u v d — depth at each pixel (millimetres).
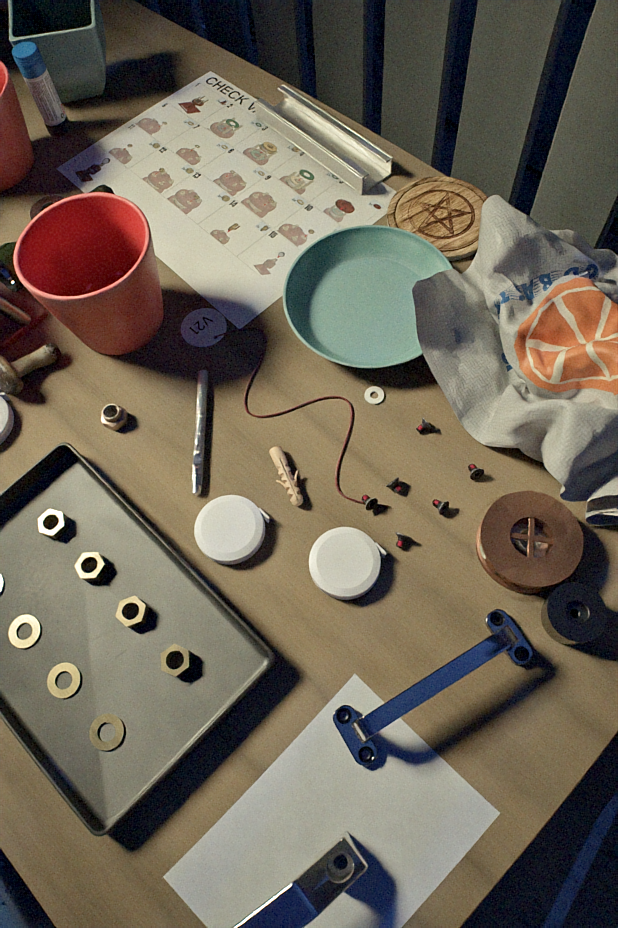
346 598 454
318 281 569
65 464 509
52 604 465
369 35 747
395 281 565
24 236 488
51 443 522
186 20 965
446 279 525
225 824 406
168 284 581
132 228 514
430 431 511
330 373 536
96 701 436
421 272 565
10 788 419
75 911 388
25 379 548
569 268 518
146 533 482
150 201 623
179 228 607
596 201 682
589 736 417
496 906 916
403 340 540
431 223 586
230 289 575
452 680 402
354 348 540
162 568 472
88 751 423
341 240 569
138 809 411
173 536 485
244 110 671
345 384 531
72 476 505
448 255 571
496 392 514
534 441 478
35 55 592
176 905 387
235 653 445
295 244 592
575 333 477
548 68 613
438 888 385
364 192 612
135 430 523
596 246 728
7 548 483
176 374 543
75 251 535
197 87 692
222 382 538
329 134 646
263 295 571
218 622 454
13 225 622
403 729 424
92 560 477
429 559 469
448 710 428
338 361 511
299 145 637
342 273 571
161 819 409
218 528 472
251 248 593
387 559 471
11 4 628
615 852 1064
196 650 447
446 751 418
